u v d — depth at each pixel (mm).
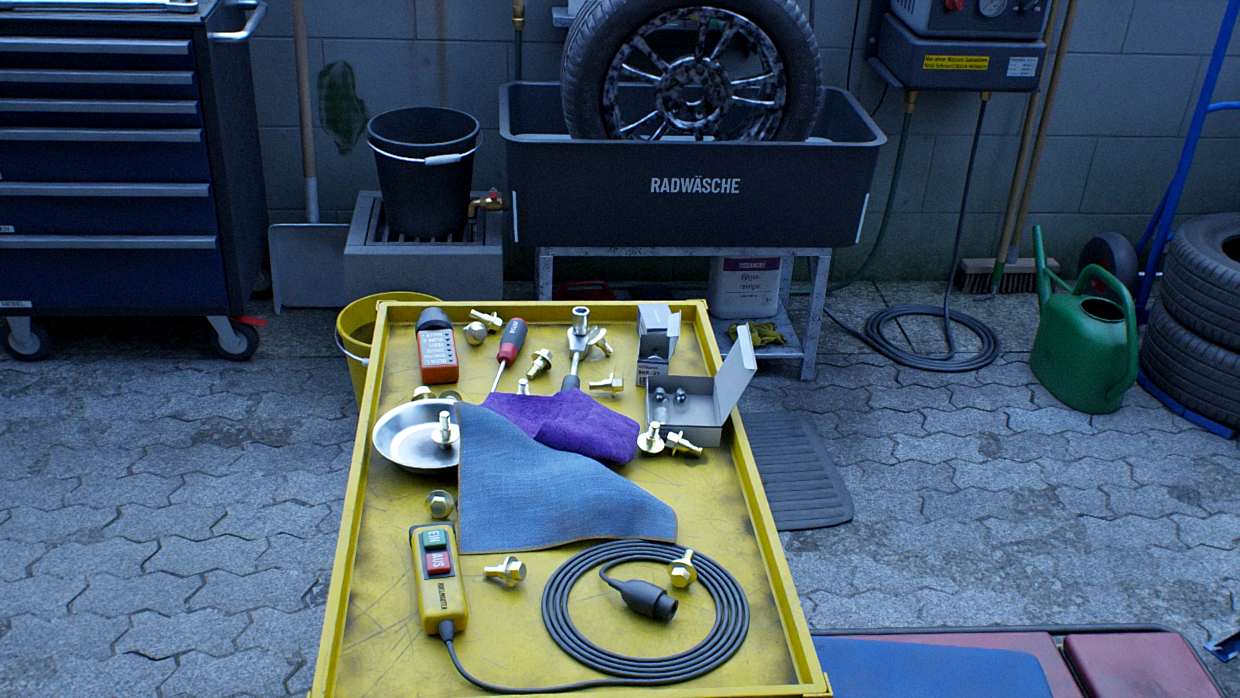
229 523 2528
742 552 1349
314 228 3259
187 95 2674
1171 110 3471
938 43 2991
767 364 3205
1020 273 3623
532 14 3155
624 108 3089
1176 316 3051
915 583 2464
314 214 3211
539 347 1724
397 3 3108
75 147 2712
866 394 3095
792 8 2683
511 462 1404
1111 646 2153
